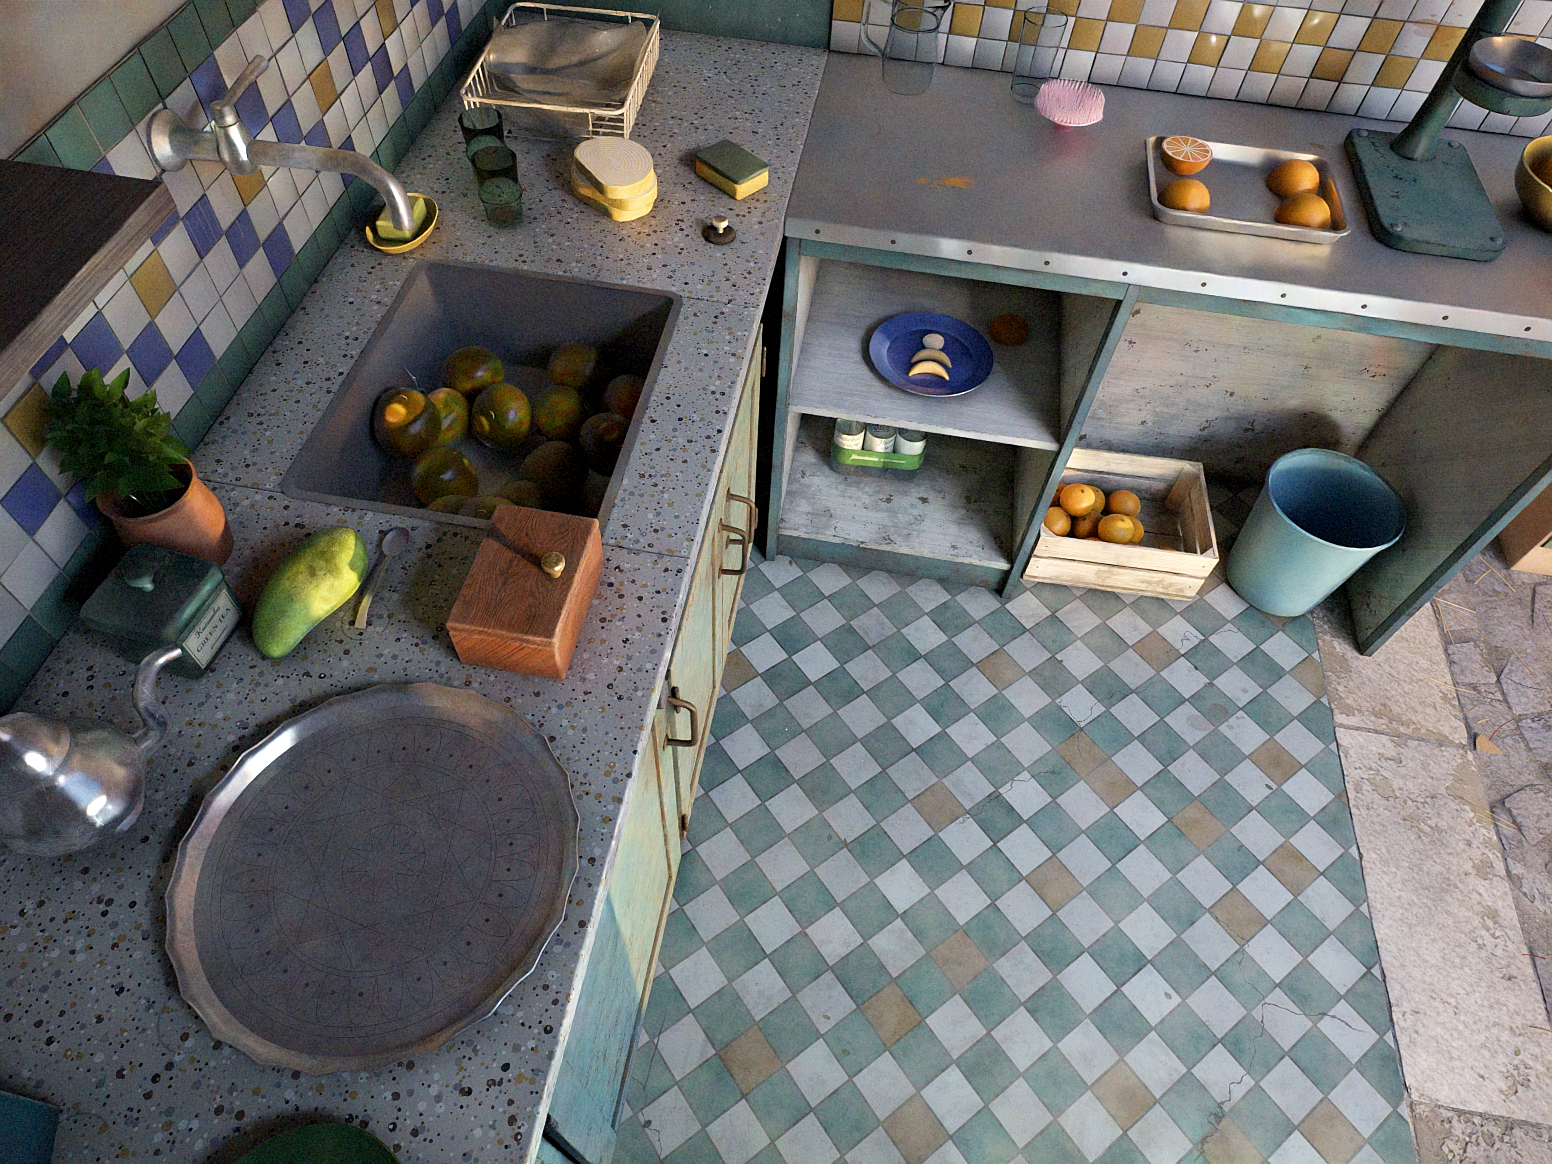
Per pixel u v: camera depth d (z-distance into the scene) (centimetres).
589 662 95.6
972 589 209.2
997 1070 154.3
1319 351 198.8
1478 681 200.8
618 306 131.4
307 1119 71.9
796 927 166.0
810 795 180.2
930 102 160.3
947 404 176.5
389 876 82.2
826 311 190.4
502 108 154.0
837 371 180.5
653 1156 145.5
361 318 123.7
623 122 153.0
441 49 151.1
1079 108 152.4
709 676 165.8
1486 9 136.1
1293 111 163.4
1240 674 199.4
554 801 86.7
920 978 162.0
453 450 123.4
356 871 82.3
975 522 206.5
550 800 86.7
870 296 193.6
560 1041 76.0
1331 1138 150.6
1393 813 182.8
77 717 81.5
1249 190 148.6
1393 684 199.6
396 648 95.6
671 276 131.1
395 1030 75.3
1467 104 158.9
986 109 159.8
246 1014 75.5
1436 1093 154.9
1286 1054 157.4
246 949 78.3
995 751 186.9
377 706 91.2
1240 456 224.5
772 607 204.4
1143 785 184.0
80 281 65.8
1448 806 184.1
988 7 159.5
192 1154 70.3
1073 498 210.8
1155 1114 151.5
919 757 185.6
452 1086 73.5
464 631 89.7
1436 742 192.3
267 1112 72.1
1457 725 194.5
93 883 81.3
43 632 92.3
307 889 81.3
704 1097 150.4
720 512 140.0
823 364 181.4
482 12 163.2
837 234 141.2
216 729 89.8
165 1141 70.7
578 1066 101.5
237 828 84.1
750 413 163.5
